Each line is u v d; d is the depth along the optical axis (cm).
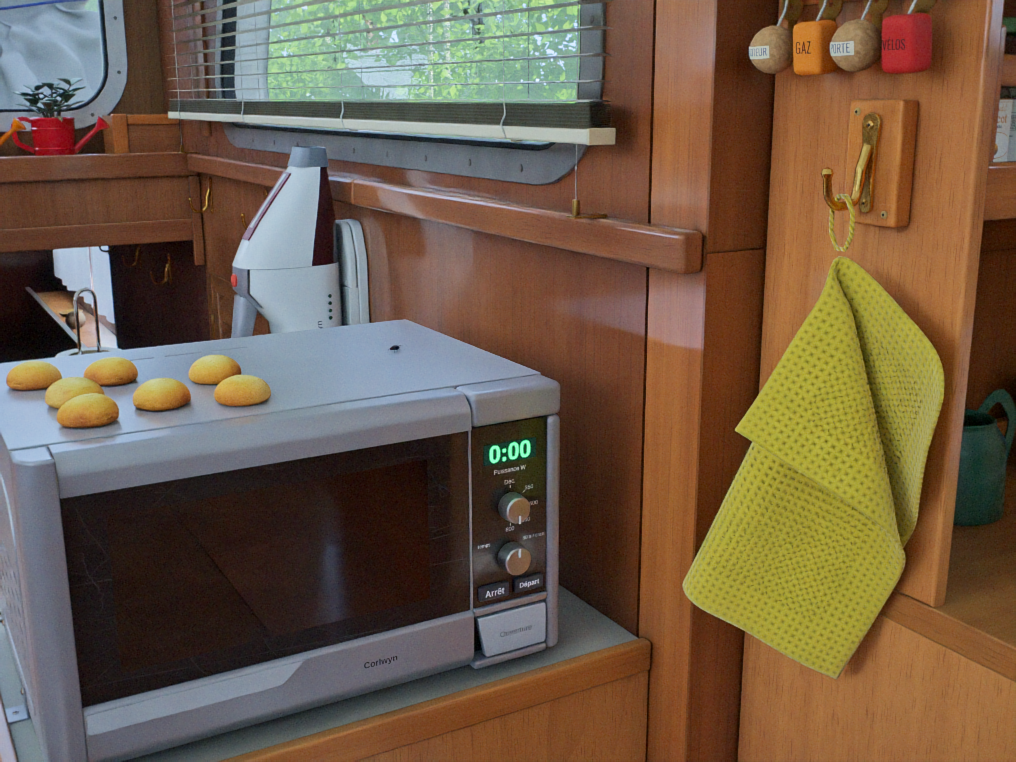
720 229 91.5
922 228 79.7
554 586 100.8
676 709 103.1
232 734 90.7
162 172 219.3
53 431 82.4
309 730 91.3
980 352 111.8
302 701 90.1
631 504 105.3
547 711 100.6
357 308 153.9
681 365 96.2
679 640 101.3
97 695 81.8
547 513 99.1
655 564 103.1
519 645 100.1
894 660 87.1
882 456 80.7
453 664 97.1
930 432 74.9
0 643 105.8
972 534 97.3
